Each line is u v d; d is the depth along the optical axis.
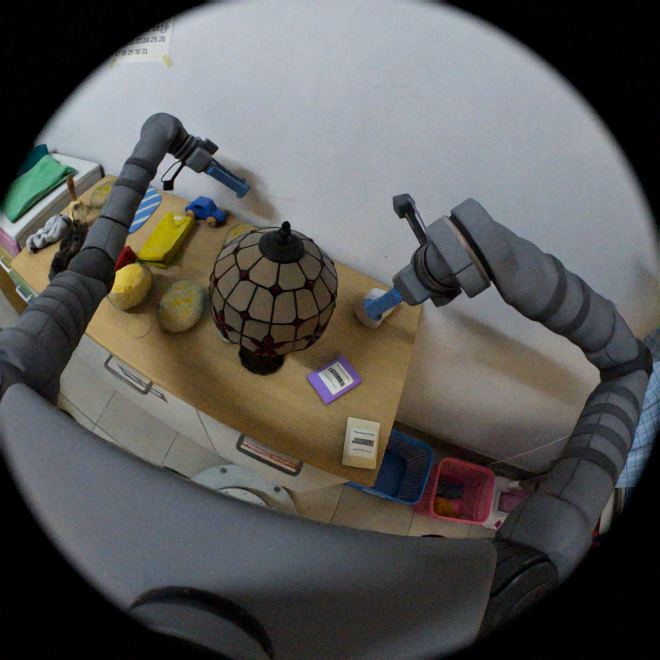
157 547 0.093
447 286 0.337
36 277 0.563
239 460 1.042
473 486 1.465
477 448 1.459
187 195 0.847
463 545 0.128
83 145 0.764
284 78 0.495
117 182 0.434
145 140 0.446
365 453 0.571
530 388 0.954
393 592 0.105
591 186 0.409
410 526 1.283
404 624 0.095
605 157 0.342
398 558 0.117
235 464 1.268
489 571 0.116
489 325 0.827
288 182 0.715
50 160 0.696
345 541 0.119
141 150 0.446
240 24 0.392
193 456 1.231
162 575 0.087
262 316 0.385
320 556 0.111
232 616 0.080
